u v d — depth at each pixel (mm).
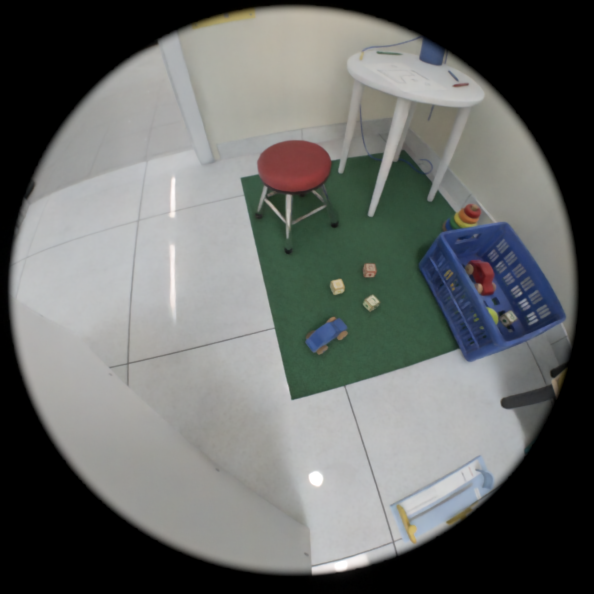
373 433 592
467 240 726
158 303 788
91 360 630
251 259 857
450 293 669
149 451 409
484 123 721
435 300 752
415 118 1051
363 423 605
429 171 1060
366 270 772
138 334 738
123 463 318
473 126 771
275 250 865
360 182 1020
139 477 313
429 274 758
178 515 286
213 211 976
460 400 616
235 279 820
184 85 823
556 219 574
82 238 947
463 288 619
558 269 606
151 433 488
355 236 882
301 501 527
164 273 843
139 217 983
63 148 1381
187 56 746
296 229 907
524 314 672
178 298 794
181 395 651
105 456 301
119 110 1555
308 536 450
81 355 603
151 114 1453
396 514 493
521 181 661
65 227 988
